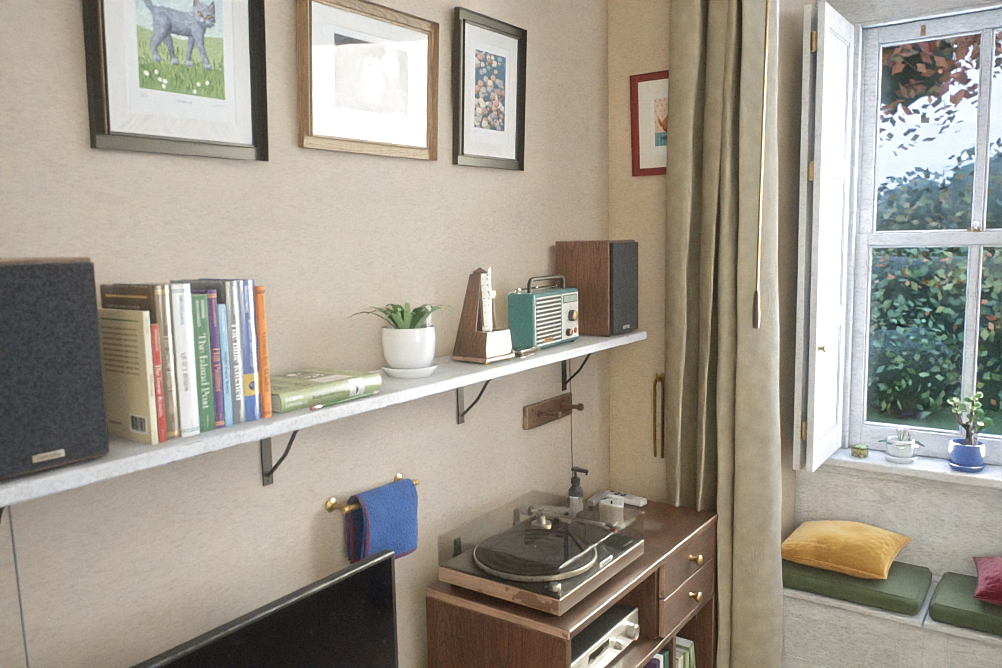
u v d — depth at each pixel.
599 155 2.670
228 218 1.522
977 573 2.476
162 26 1.378
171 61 1.398
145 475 1.413
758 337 2.340
